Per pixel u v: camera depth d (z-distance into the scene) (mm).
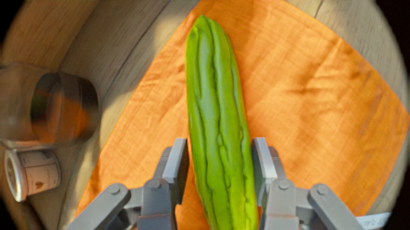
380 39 105
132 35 164
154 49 157
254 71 136
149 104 155
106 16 175
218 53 109
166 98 152
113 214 69
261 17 135
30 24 114
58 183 183
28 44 127
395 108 101
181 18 152
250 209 104
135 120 158
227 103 105
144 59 159
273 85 132
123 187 80
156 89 154
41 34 136
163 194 77
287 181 76
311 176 123
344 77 117
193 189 145
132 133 159
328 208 60
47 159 171
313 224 72
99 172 168
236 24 140
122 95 163
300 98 127
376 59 108
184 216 146
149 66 158
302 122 127
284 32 130
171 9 155
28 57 136
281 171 91
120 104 164
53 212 196
